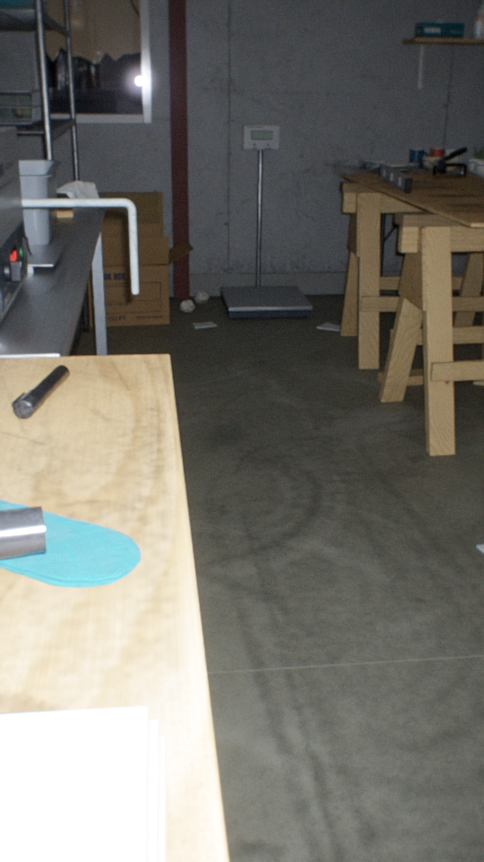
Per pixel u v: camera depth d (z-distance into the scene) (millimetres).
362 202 3635
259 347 3971
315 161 4700
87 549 556
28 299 1380
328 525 2372
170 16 4297
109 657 459
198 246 4807
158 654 462
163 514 612
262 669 1787
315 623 1939
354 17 4441
